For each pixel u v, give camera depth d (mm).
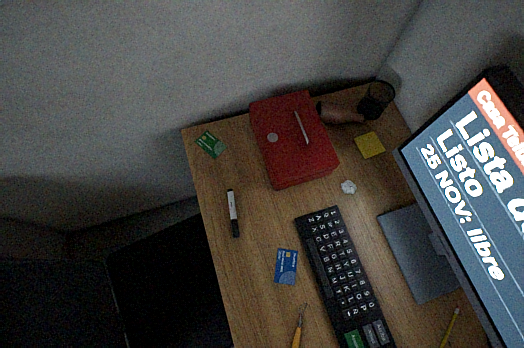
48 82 586
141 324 897
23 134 699
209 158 818
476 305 601
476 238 551
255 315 677
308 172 726
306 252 727
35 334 585
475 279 583
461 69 670
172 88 719
